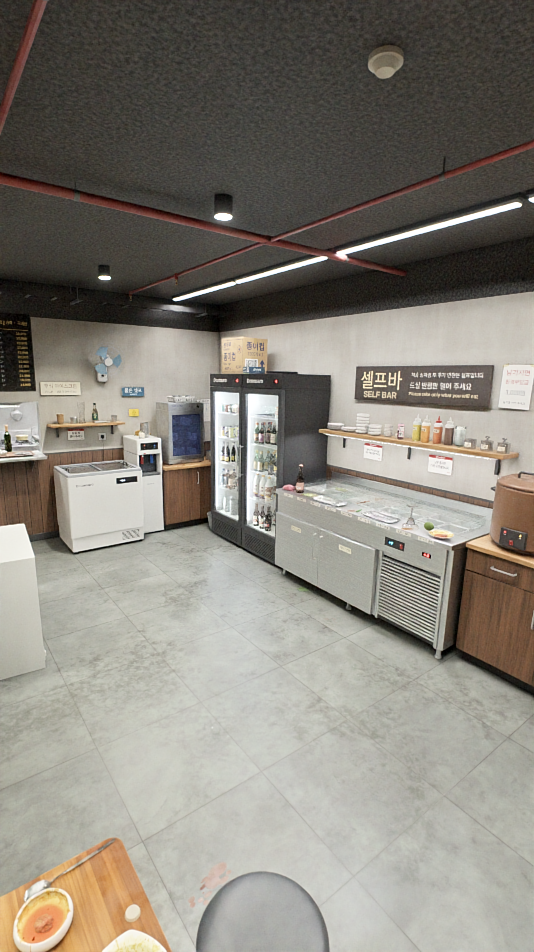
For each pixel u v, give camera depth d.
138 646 3.210
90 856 1.083
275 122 1.712
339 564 3.684
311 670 2.979
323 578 3.858
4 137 1.840
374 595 3.466
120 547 5.072
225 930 1.171
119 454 5.623
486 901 1.643
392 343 3.939
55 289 4.874
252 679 2.879
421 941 1.520
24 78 1.467
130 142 1.875
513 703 2.692
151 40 1.294
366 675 2.937
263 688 2.797
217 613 3.685
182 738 2.392
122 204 2.358
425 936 1.535
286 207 2.570
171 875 1.719
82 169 2.127
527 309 3.042
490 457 3.126
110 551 4.950
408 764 2.250
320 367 4.675
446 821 1.953
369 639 3.350
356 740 2.399
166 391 5.837
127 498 5.059
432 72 1.408
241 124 1.730
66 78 1.467
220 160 2.023
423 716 2.579
